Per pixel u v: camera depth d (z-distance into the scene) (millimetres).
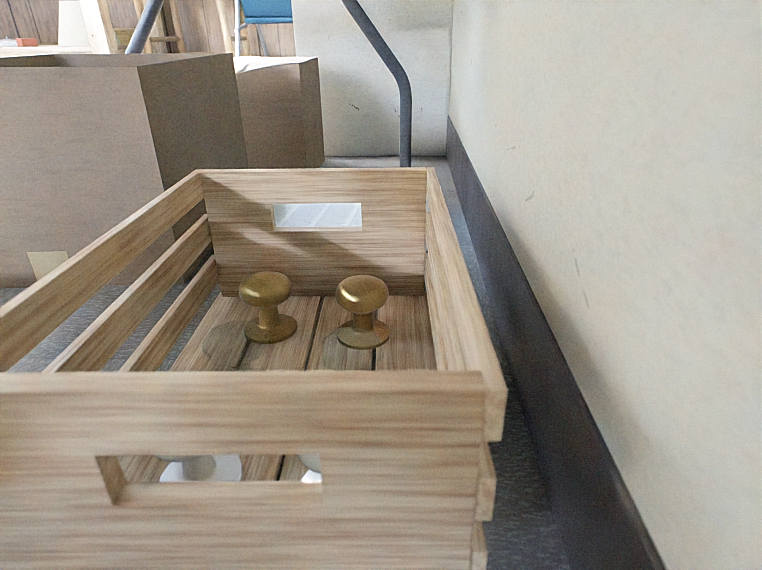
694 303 180
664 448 201
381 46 953
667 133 200
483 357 225
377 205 550
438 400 208
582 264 295
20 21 2527
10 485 232
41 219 612
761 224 147
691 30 185
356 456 223
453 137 1094
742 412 155
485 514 239
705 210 174
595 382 273
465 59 913
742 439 155
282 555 253
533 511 339
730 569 160
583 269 293
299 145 1067
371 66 1225
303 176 536
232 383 211
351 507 237
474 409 210
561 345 333
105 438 219
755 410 149
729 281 161
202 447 221
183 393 207
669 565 197
